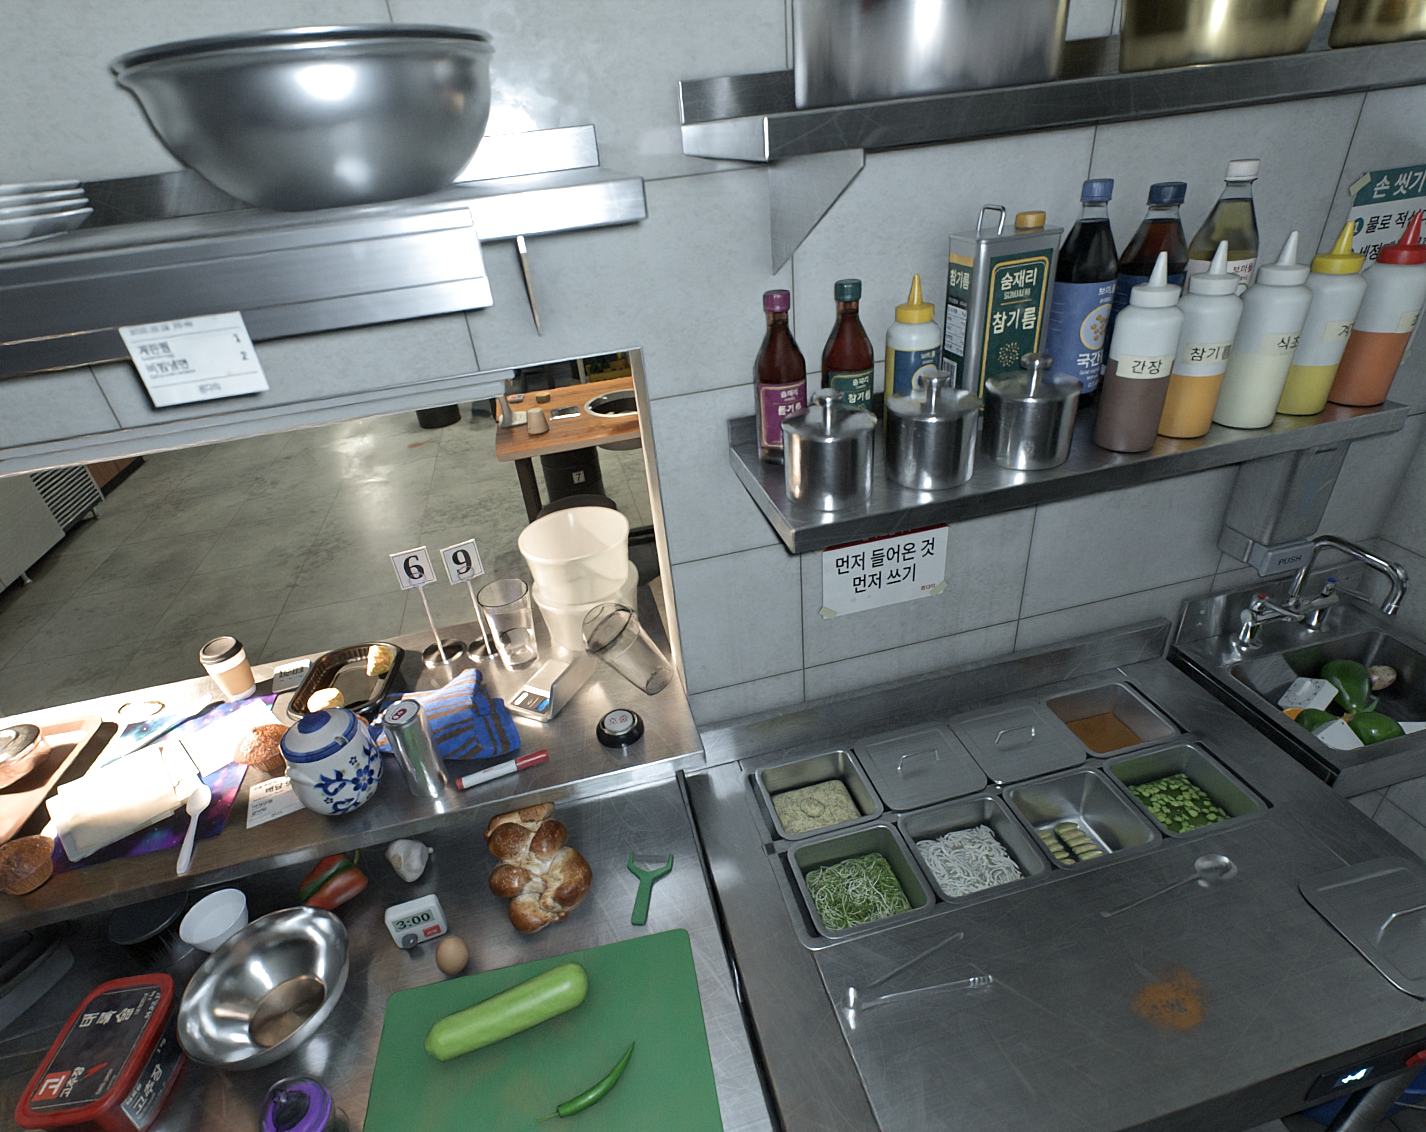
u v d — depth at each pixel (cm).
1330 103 96.1
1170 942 93.6
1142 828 108.8
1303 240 105.1
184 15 67.4
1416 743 115.1
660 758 109.1
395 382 86.9
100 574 404.1
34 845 99.4
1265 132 96.0
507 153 77.4
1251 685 137.9
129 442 87.5
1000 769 119.2
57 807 110.2
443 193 62.3
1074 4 83.6
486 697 120.8
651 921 103.1
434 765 104.9
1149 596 133.7
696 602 111.9
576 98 77.3
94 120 69.5
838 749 126.8
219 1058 89.9
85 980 103.9
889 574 117.4
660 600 327.2
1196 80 60.9
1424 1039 88.5
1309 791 110.7
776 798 125.6
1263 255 104.8
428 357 86.4
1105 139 91.8
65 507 434.6
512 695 124.9
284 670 136.5
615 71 76.9
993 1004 89.3
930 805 115.2
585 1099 81.7
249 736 113.1
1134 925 95.9
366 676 133.4
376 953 103.0
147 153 71.6
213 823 106.4
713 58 78.3
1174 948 92.9
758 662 120.4
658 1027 88.9
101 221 72.5
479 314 85.3
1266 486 117.7
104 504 493.6
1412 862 99.1
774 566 111.9
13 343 51.0
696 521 105.1
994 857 111.2
